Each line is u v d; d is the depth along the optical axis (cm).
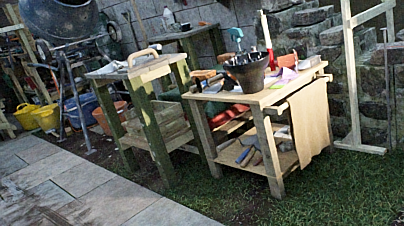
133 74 167.6
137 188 205.0
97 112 316.3
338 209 144.8
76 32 281.7
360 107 180.0
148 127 178.7
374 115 176.0
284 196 161.0
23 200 227.3
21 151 333.4
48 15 261.3
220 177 192.3
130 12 376.2
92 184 225.0
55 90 437.4
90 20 284.7
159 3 332.5
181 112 204.4
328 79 163.1
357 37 186.1
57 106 375.2
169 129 200.1
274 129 205.5
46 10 258.4
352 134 184.0
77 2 314.5
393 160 168.1
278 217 149.2
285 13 195.2
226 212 161.6
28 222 197.7
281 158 170.2
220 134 214.6
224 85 161.3
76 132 350.3
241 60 157.2
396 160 167.0
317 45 190.7
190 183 195.4
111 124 213.2
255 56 156.2
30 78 422.8
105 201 199.4
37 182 250.7
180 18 320.2
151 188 201.1
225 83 160.7
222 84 171.3
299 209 148.7
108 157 264.0
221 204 168.8
